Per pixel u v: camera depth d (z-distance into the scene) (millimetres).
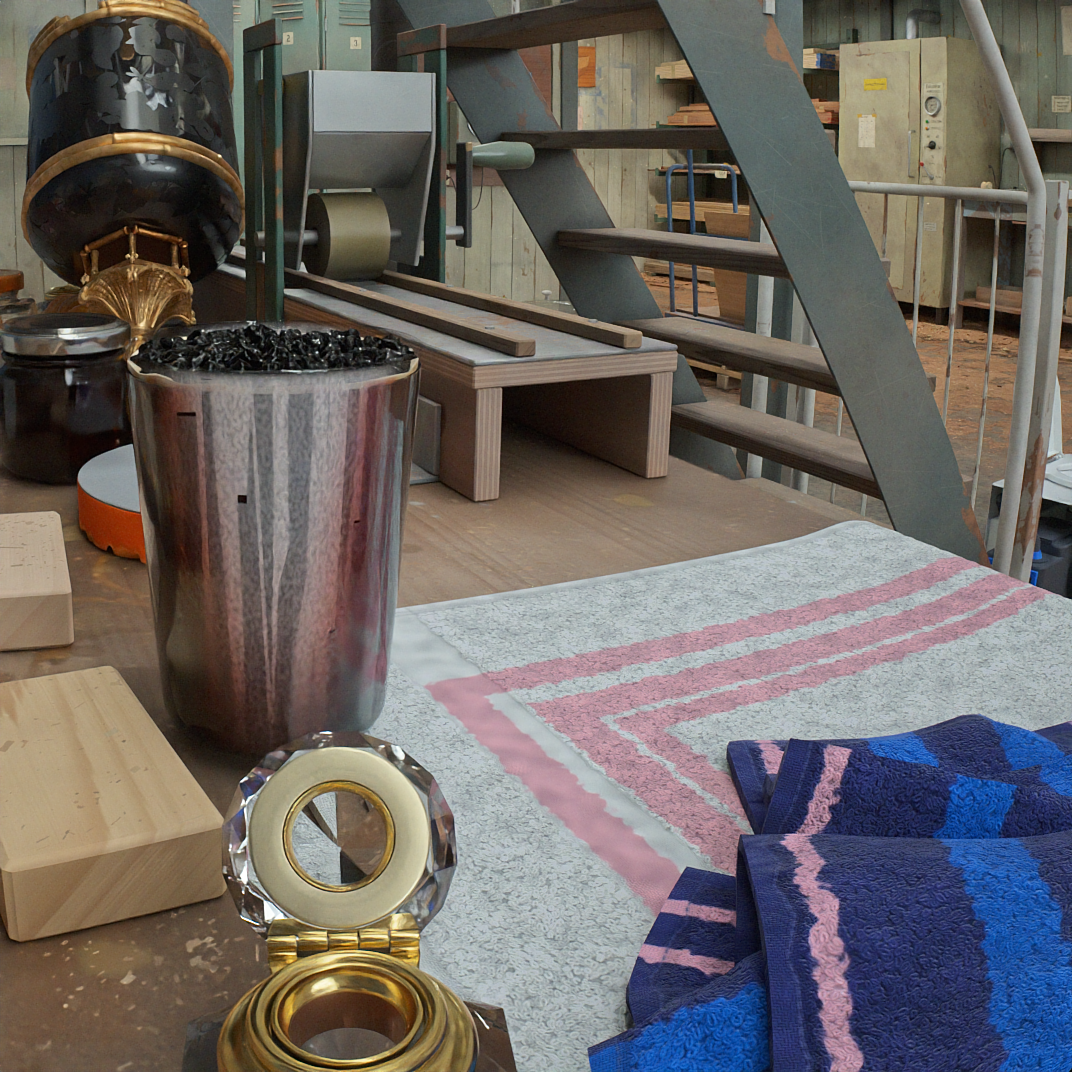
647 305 2565
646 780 300
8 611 402
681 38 1588
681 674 365
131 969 235
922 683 340
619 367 592
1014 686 327
